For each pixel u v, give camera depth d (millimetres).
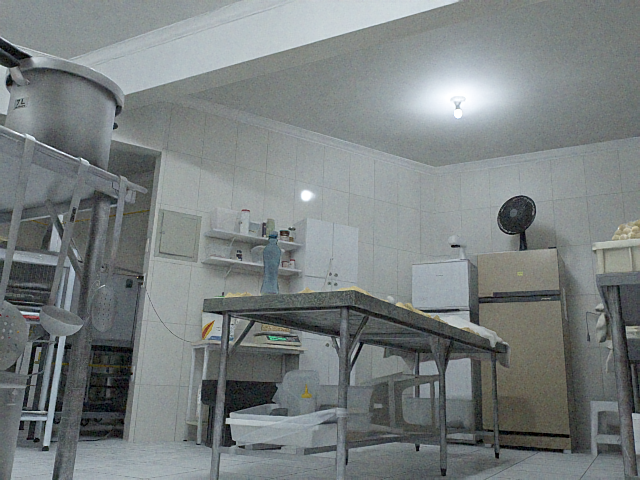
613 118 5456
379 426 3452
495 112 5426
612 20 4053
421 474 3280
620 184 5844
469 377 5403
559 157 6187
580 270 5822
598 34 4214
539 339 5160
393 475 3198
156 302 4849
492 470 3577
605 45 4341
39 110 1200
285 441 2452
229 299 2626
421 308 5787
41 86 1215
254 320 2883
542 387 5052
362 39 3638
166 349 4813
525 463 4029
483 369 5323
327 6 3704
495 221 6353
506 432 5195
